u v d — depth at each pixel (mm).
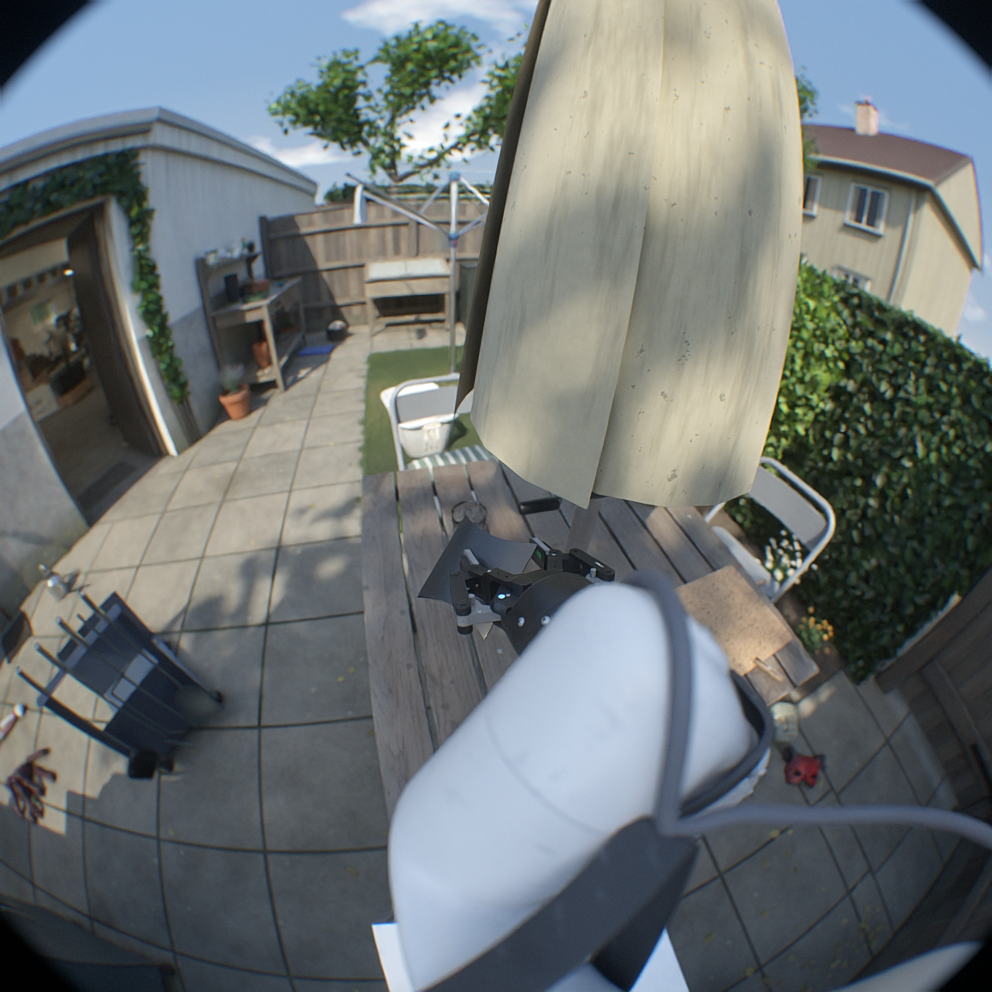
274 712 1130
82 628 837
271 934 521
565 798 82
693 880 747
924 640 974
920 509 951
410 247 4214
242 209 2817
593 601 107
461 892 83
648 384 336
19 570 1089
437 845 91
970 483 712
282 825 830
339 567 1679
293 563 1670
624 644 91
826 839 736
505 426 428
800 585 1598
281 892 651
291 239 3726
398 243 4205
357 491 2096
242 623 1389
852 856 637
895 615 1054
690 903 684
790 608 1561
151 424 2110
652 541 880
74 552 1487
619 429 366
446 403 1500
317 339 4327
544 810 83
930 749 850
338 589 1585
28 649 928
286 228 3609
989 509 638
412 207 3871
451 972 55
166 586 1459
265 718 1106
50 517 1323
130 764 663
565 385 353
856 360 1144
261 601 1488
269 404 2917
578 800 81
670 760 73
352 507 1993
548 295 325
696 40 141
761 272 268
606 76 188
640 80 178
